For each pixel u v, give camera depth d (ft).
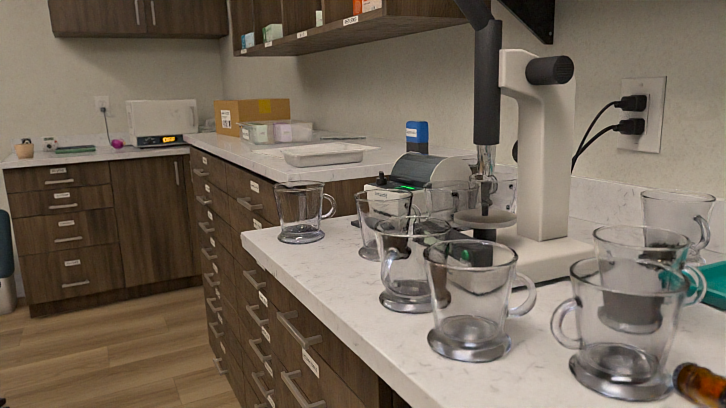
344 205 3.566
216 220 5.918
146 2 9.617
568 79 2.083
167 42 10.802
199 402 6.598
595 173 3.222
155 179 9.607
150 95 10.831
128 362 7.645
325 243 2.951
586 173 3.281
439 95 4.535
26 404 6.679
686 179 2.730
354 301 2.135
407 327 1.889
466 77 4.187
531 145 2.361
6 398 6.827
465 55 4.164
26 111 9.894
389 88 5.260
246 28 6.958
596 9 3.073
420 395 1.523
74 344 8.258
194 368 7.418
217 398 6.671
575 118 3.303
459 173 3.235
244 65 9.779
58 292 9.198
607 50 3.043
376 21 3.772
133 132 9.669
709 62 2.559
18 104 9.817
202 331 8.562
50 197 8.886
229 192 5.156
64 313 9.458
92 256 9.348
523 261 2.157
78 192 9.067
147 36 10.257
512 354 1.677
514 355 1.671
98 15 9.305
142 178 9.502
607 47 3.040
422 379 1.551
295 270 2.525
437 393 1.478
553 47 3.385
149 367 7.486
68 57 10.051
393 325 1.909
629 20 2.899
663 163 2.830
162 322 8.949
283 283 2.589
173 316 9.176
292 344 3.031
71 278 9.254
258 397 5.162
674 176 2.785
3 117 9.746
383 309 2.049
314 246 2.901
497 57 2.158
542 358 1.647
